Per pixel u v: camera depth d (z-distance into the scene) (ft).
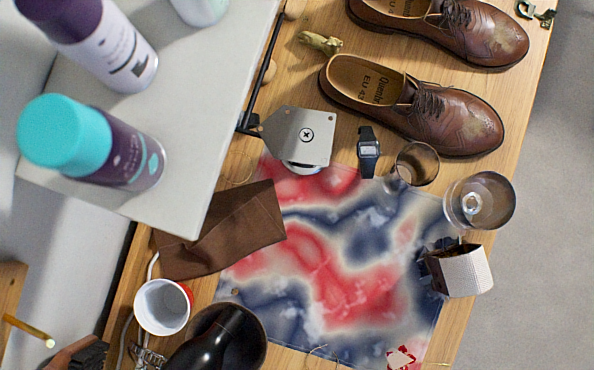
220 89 1.601
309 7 3.094
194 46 1.611
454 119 2.871
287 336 2.967
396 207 3.007
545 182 5.818
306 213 3.012
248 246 2.962
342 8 3.091
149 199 1.582
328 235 3.002
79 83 1.609
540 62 3.056
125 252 3.004
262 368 2.959
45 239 1.957
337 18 3.087
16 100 1.487
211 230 2.963
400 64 3.064
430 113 2.825
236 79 1.602
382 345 2.956
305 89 3.061
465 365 5.695
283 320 2.973
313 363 2.957
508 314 5.726
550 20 3.054
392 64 3.065
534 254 5.766
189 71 1.606
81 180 1.173
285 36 3.084
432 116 2.836
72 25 1.087
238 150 3.043
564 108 5.872
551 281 5.743
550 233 5.779
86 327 2.706
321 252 2.996
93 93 1.606
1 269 1.583
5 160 1.528
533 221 5.791
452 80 3.054
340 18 3.087
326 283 2.984
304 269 2.991
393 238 2.996
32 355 2.117
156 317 2.794
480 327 5.721
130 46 1.355
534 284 5.744
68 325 2.442
